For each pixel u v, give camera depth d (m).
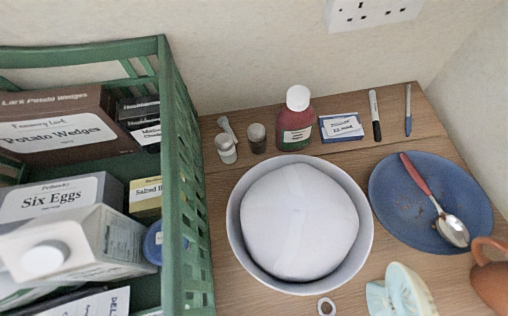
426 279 0.483
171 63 0.455
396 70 0.635
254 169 0.518
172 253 0.294
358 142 0.607
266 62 0.547
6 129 0.473
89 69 0.501
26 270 0.315
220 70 0.547
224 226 0.537
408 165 0.551
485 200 0.523
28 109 0.456
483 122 0.574
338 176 0.514
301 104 0.459
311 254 0.402
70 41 0.452
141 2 0.411
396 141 0.604
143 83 0.522
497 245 0.428
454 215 0.522
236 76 0.567
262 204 0.426
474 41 0.572
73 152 0.555
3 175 0.542
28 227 0.320
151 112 0.481
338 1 0.418
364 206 0.479
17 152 0.529
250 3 0.437
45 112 0.452
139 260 0.424
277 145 0.590
